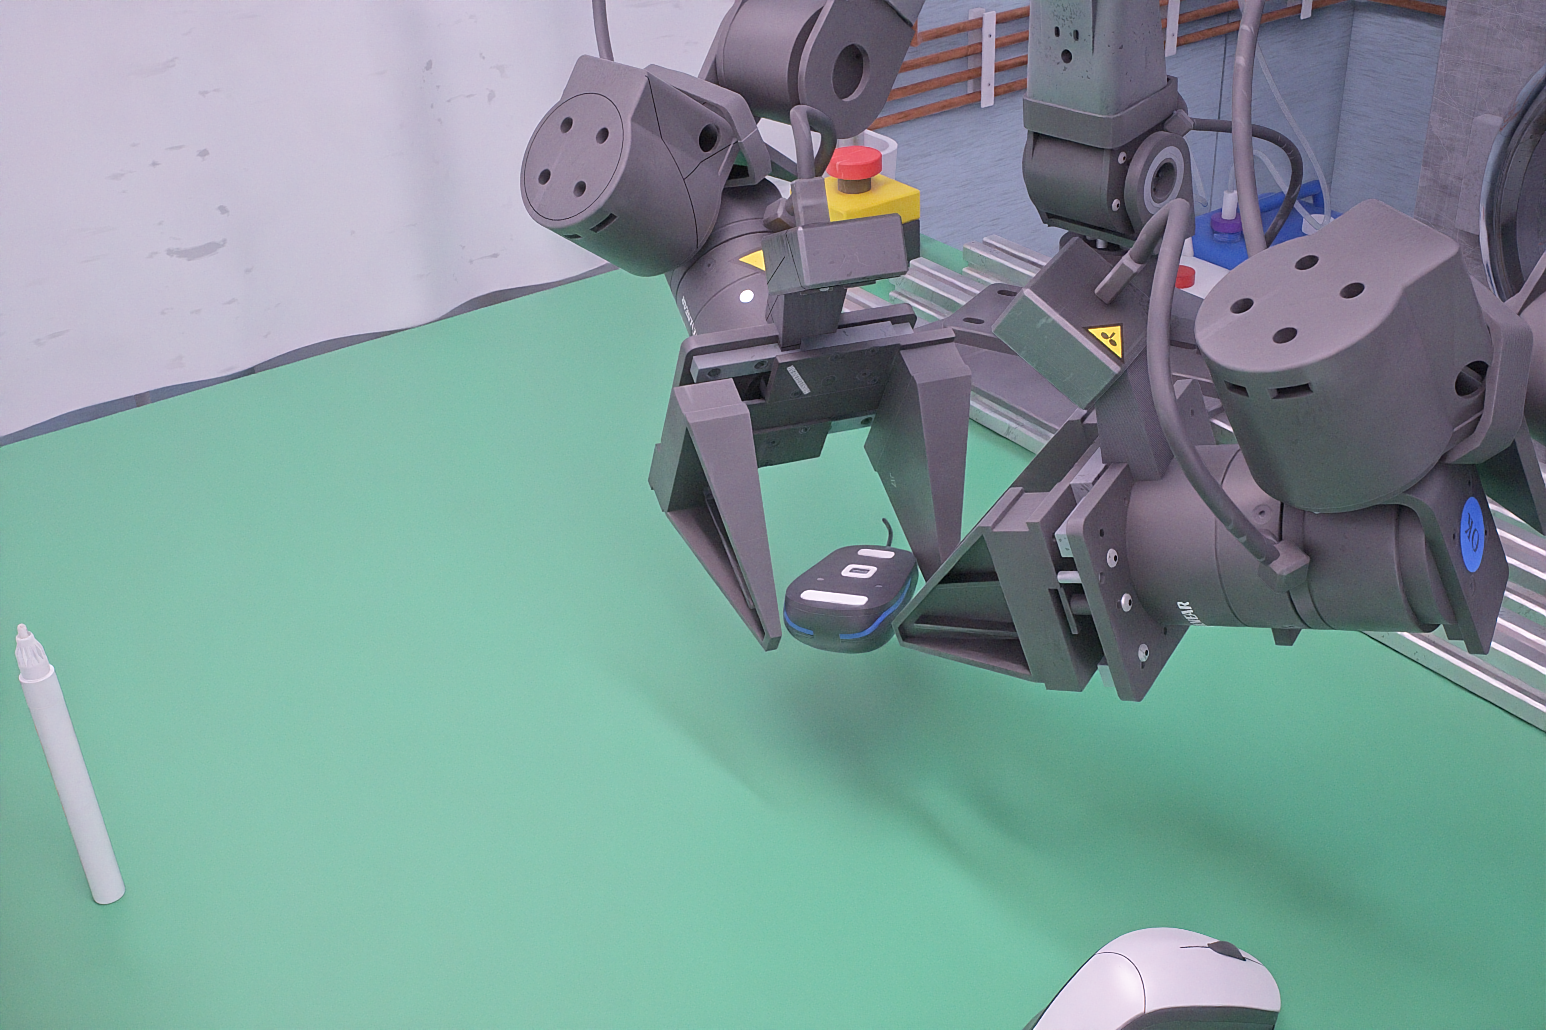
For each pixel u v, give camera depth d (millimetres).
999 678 780
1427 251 467
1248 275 499
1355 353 458
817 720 758
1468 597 518
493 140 1157
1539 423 534
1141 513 559
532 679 796
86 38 980
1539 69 1770
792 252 618
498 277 1206
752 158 698
